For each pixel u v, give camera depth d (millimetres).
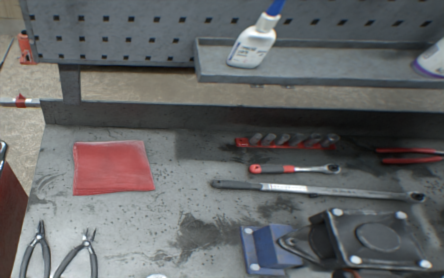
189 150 716
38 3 426
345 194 630
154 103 665
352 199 638
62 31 468
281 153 705
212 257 581
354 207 629
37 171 694
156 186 666
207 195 651
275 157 699
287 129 723
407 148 689
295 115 671
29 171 1746
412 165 679
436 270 559
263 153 706
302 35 447
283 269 555
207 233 606
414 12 403
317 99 1992
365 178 664
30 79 2162
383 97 1987
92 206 644
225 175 677
